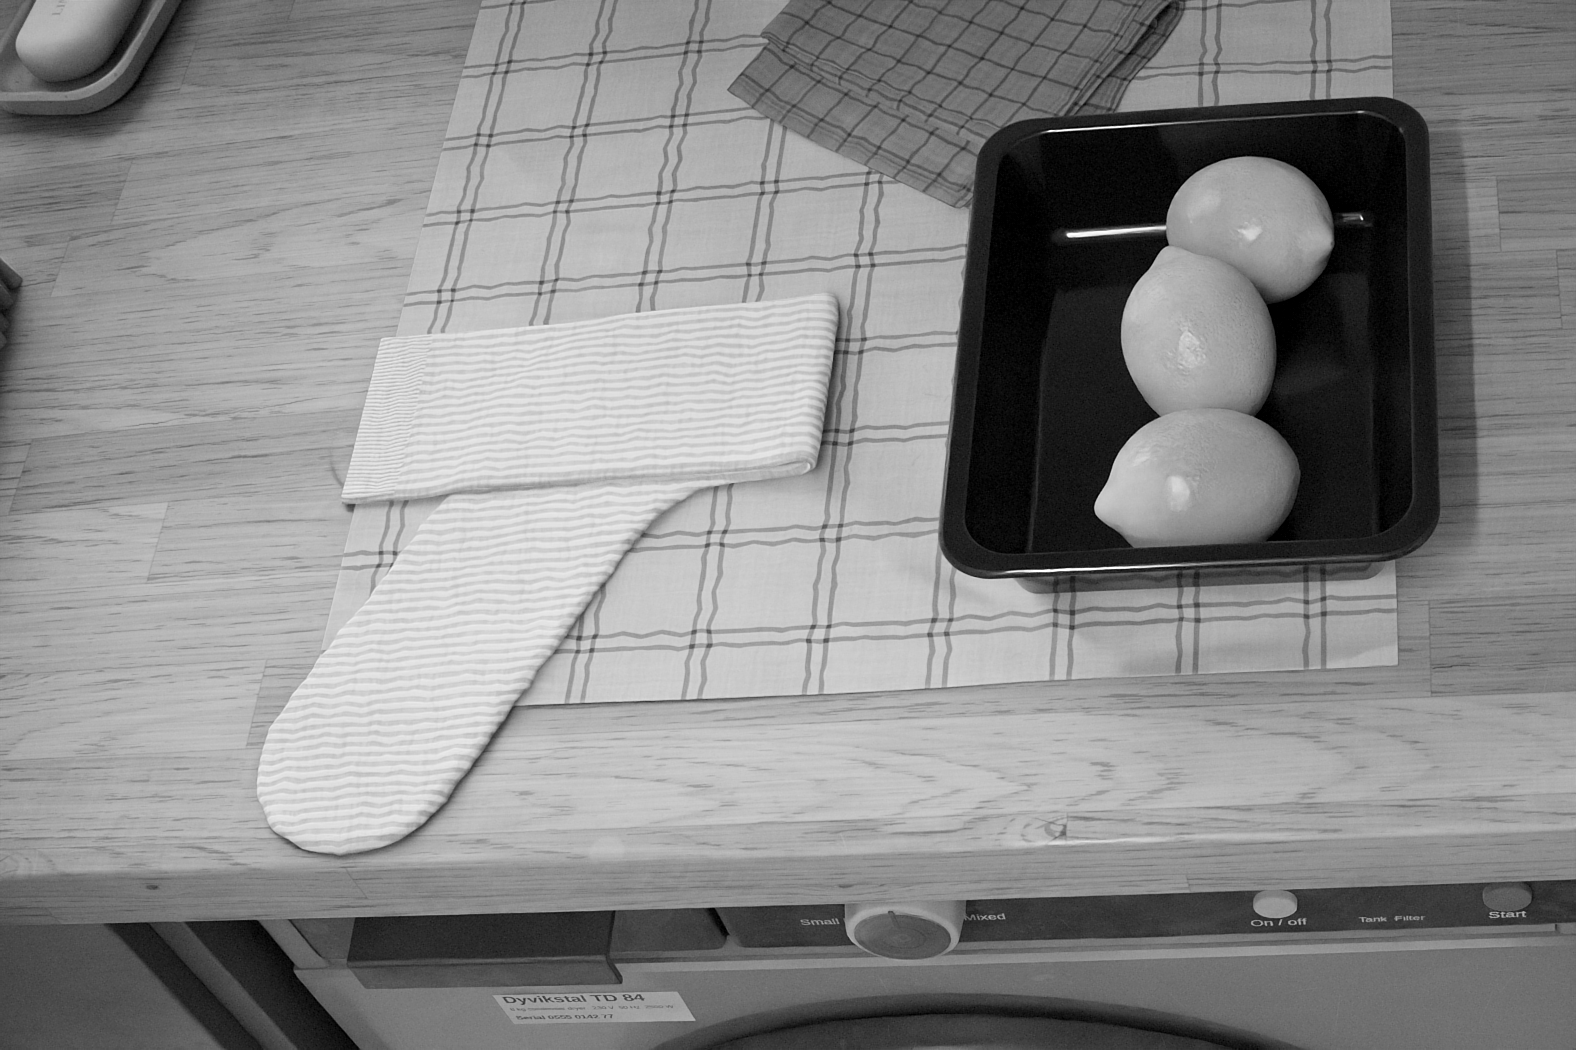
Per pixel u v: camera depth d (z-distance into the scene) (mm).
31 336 1176
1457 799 945
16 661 1077
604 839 988
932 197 1129
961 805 973
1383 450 1019
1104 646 999
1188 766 968
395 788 1009
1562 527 998
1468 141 1104
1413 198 1025
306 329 1148
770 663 1016
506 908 1020
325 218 1182
